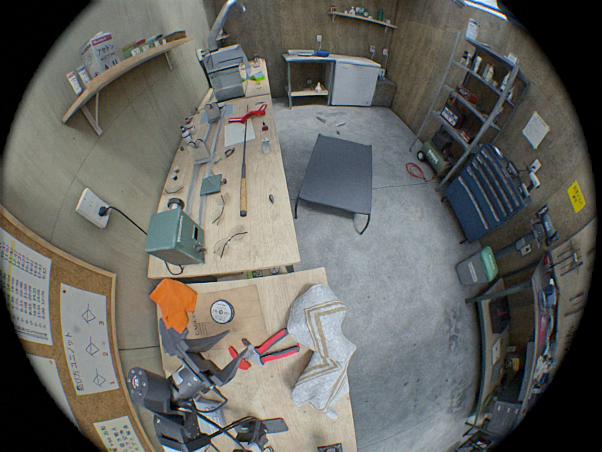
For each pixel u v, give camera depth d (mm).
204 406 306
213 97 1173
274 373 421
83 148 213
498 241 1012
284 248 558
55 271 107
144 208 555
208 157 729
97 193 300
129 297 381
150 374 126
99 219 289
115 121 334
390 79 2157
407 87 1872
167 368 376
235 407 345
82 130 188
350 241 1402
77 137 176
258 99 1059
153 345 401
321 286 491
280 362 440
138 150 504
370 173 1477
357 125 2173
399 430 537
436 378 758
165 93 633
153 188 625
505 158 749
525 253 607
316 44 1777
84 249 233
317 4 1104
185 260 464
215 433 125
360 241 1399
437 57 1026
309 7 1156
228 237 578
